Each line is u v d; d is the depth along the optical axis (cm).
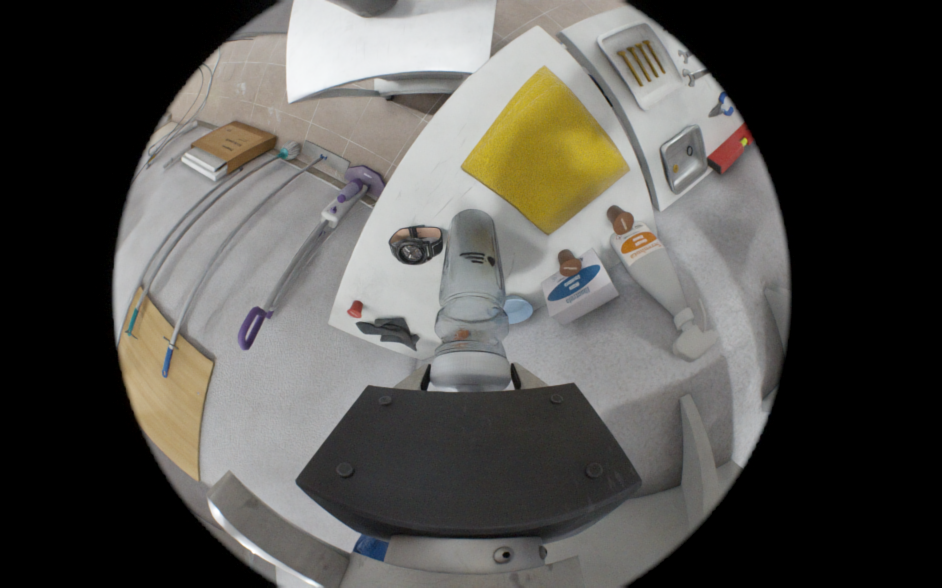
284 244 65.5
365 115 70.4
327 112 64.0
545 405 7.2
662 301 16.7
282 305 56.9
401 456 5.1
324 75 16.1
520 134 17.2
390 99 61.3
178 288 21.4
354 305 46.8
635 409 18.2
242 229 51.1
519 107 14.6
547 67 9.7
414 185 24.5
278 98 44.0
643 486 8.7
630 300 26.8
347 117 69.5
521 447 5.2
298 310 60.9
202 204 33.0
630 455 14.4
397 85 47.2
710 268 12.4
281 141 70.2
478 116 16.5
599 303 28.7
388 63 17.2
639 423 16.3
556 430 5.6
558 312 31.7
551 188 21.0
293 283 63.2
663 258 17.3
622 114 13.5
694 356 9.9
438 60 17.5
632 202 20.7
